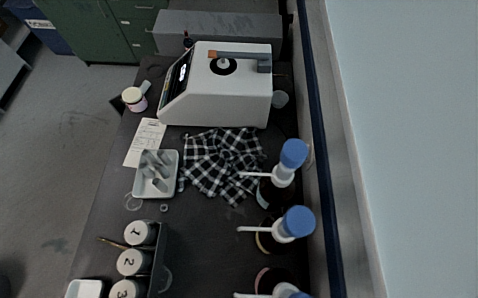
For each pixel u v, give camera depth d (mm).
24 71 2095
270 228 464
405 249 320
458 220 244
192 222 678
